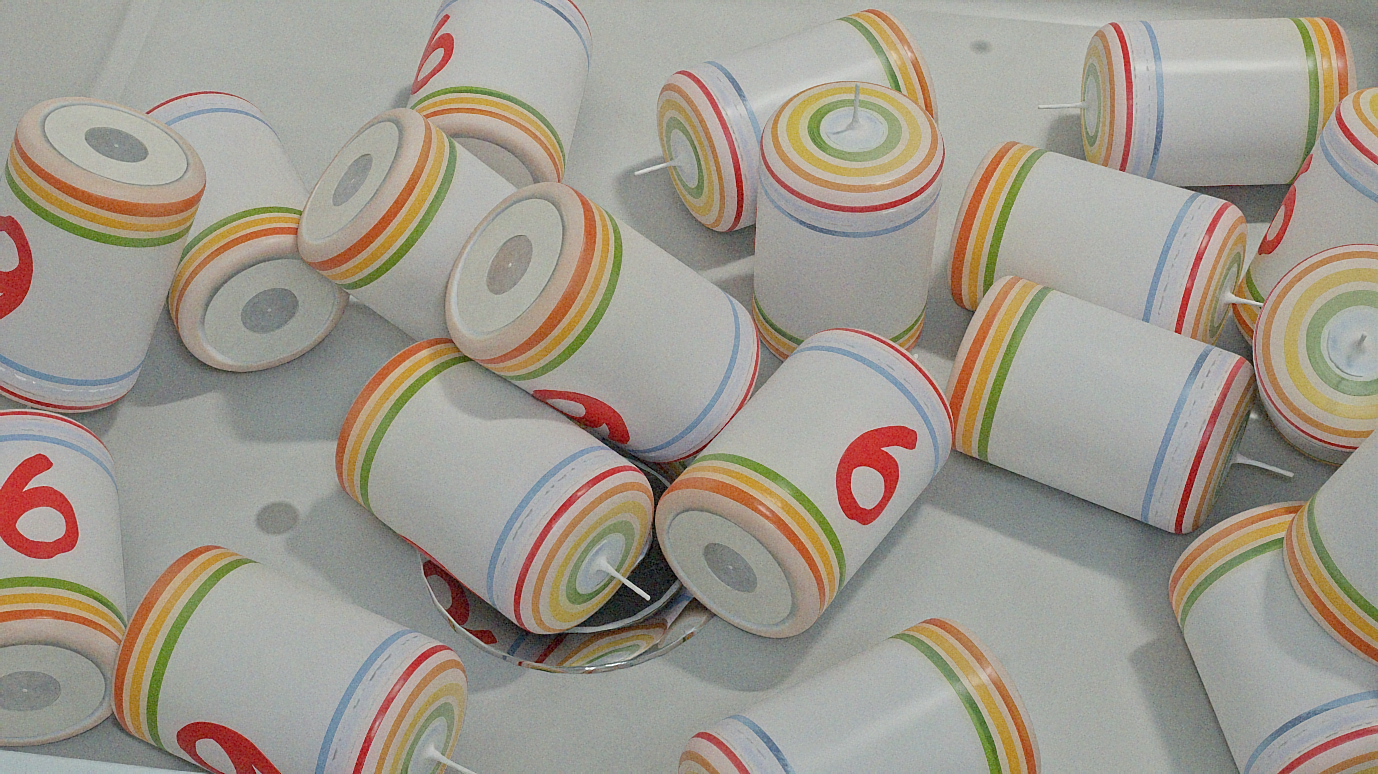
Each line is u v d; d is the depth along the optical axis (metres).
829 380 0.607
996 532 0.639
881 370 0.610
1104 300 0.647
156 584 0.560
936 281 0.705
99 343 0.627
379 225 0.611
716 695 0.602
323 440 0.660
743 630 0.616
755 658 0.610
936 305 0.698
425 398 0.602
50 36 0.718
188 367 0.678
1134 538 0.638
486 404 0.600
